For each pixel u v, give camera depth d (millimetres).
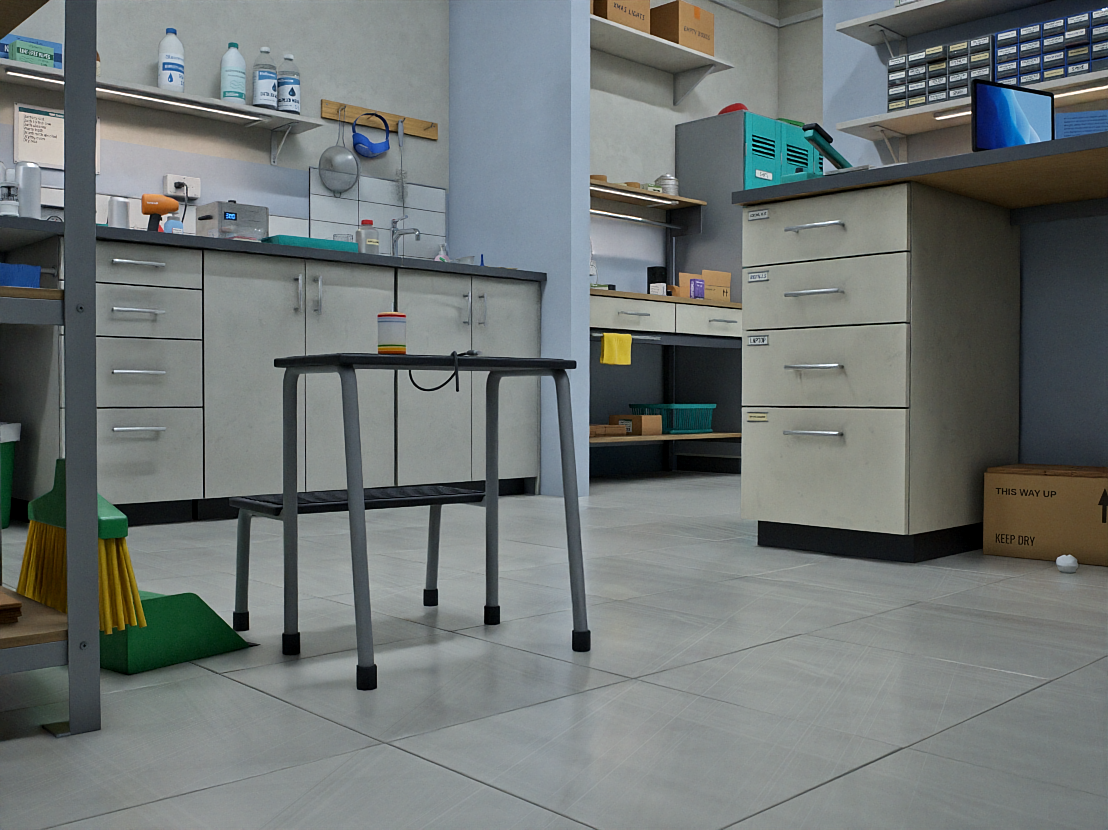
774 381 2683
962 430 2613
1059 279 2774
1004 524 2581
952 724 1257
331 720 1276
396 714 1297
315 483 3534
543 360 1624
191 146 3833
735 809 998
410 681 1449
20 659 1168
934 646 1653
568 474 1640
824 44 3272
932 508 2517
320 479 3547
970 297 2631
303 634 1733
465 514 3519
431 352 3847
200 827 950
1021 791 1037
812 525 2609
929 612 1914
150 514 3217
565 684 1437
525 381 4156
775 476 2685
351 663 1546
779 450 2675
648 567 2428
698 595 2086
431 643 1674
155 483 3165
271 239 3466
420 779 1076
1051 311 2790
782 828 952
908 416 2435
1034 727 1240
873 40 3099
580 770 1104
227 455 3320
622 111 5357
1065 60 2605
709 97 5822
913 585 2192
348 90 4274
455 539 2899
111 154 3638
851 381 2525
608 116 5289
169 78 3621
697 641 1690
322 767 1109
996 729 1234
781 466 2672
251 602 2000
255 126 3991
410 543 2818
